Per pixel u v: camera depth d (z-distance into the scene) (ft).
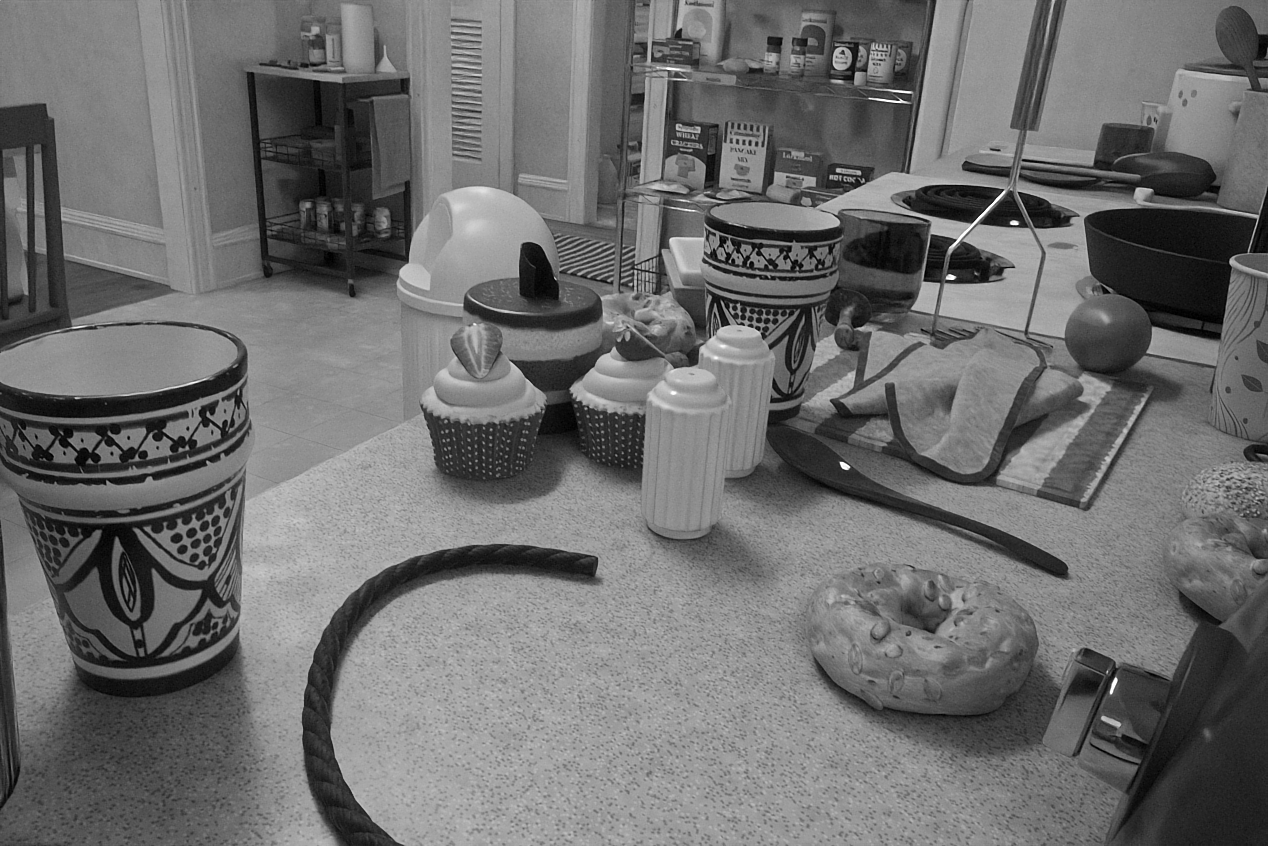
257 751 1.217
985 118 6.677
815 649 1.401
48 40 12.942
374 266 14.389
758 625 1.513
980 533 1.765
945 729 1.322
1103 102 6.338
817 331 2.134
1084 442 2.177
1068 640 1.522
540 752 1.242
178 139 12.223
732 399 1.879
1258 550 1.656
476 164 18.434
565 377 2.061
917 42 10.289
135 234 13.242
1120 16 6.156
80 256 13.898
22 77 13.389
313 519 1.728
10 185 7.978
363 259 14.464
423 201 13.668
